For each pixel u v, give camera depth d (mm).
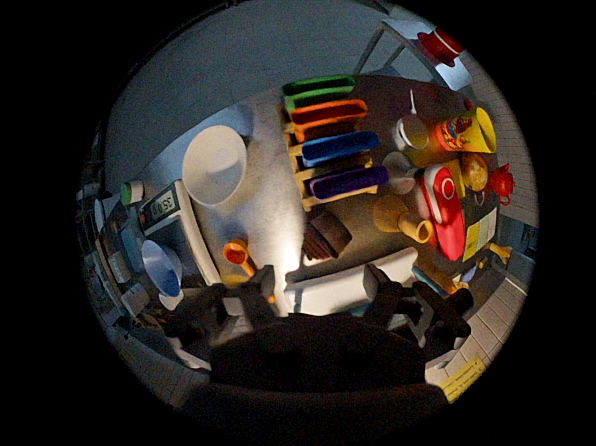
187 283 249
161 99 833
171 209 219
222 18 514
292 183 250
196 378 260
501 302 167
